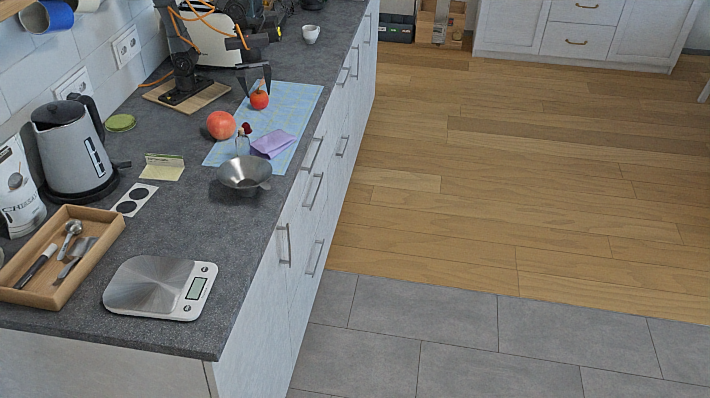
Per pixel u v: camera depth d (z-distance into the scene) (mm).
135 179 1516
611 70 4081
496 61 4160
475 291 2441
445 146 3293
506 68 4076
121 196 1461
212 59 1982
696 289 2482
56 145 1339
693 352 2229
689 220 2834
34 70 1410
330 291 2423
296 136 1692
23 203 1301
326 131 2047
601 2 3796
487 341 2243
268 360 1605
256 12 2262
